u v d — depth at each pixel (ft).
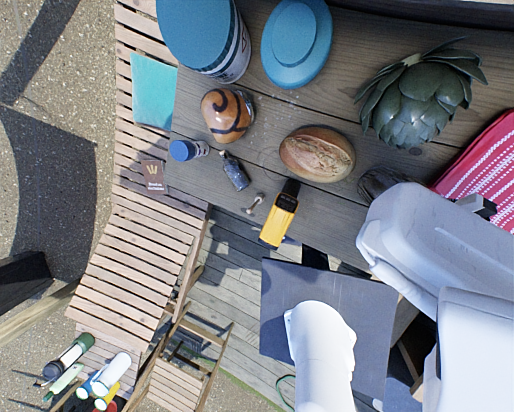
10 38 5.239
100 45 4.762
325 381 1.474
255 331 5.888
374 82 1.135
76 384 8.318
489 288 0.451
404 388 4.148
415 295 0.458
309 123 1.428
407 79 0.998
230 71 1.288
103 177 5.765
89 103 5.225
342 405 1.395
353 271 4.700
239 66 1.322
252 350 6.084
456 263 0.467
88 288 4.586
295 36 0.969
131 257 4.457
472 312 0.306
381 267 0.470
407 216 0.514
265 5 1.331
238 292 5.698
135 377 5.057
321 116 1.400
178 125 1.681
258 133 1.533
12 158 6.269
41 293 7.649
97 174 5.782
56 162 5.977
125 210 4.479
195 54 1.112
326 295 1.953
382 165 1.394
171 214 4.245
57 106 5.462
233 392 6.694
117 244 4.501
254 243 5.152
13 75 5.498
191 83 1.563
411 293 0.459
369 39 1.251
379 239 0.514
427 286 0.475
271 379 6.154
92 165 5.735
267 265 2.033
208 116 1.262
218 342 5.651
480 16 1.113
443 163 1.323
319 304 1.967
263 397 6.418
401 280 0.464
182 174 1.799
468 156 1.228
